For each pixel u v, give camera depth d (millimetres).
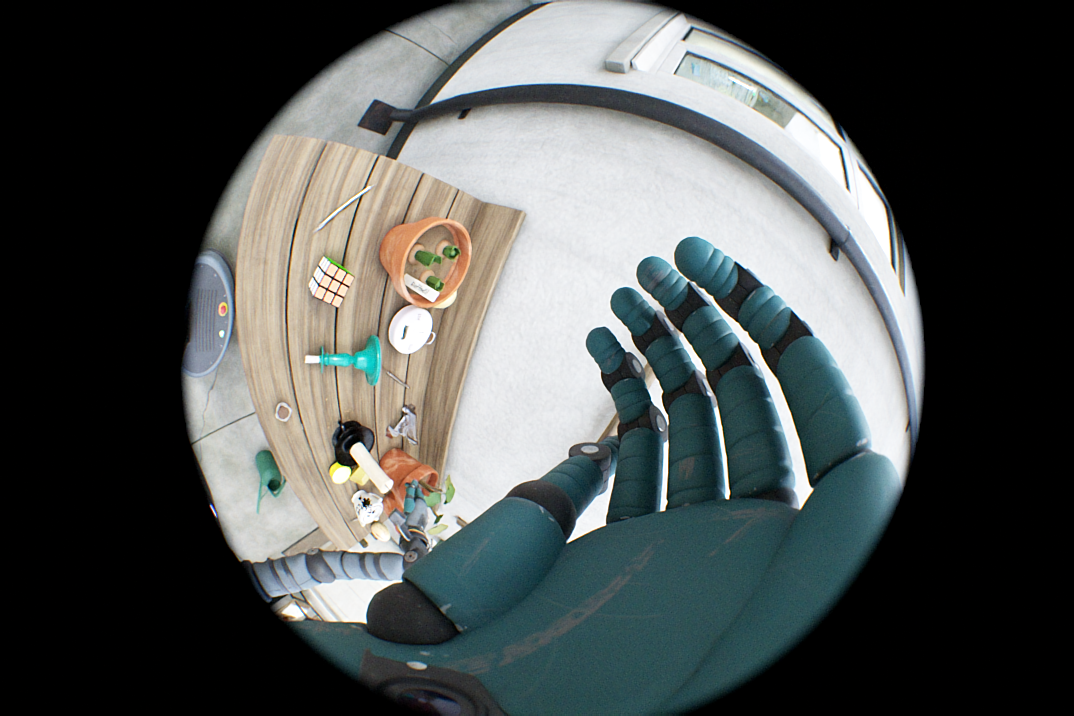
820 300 269
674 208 370
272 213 86
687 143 304
